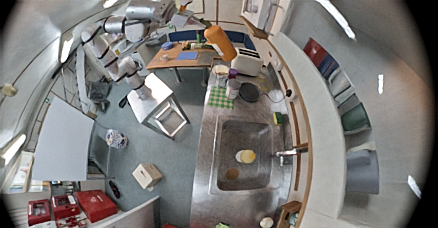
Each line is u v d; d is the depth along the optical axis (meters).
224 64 0.845
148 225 0.478
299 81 0.134
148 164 1.144
